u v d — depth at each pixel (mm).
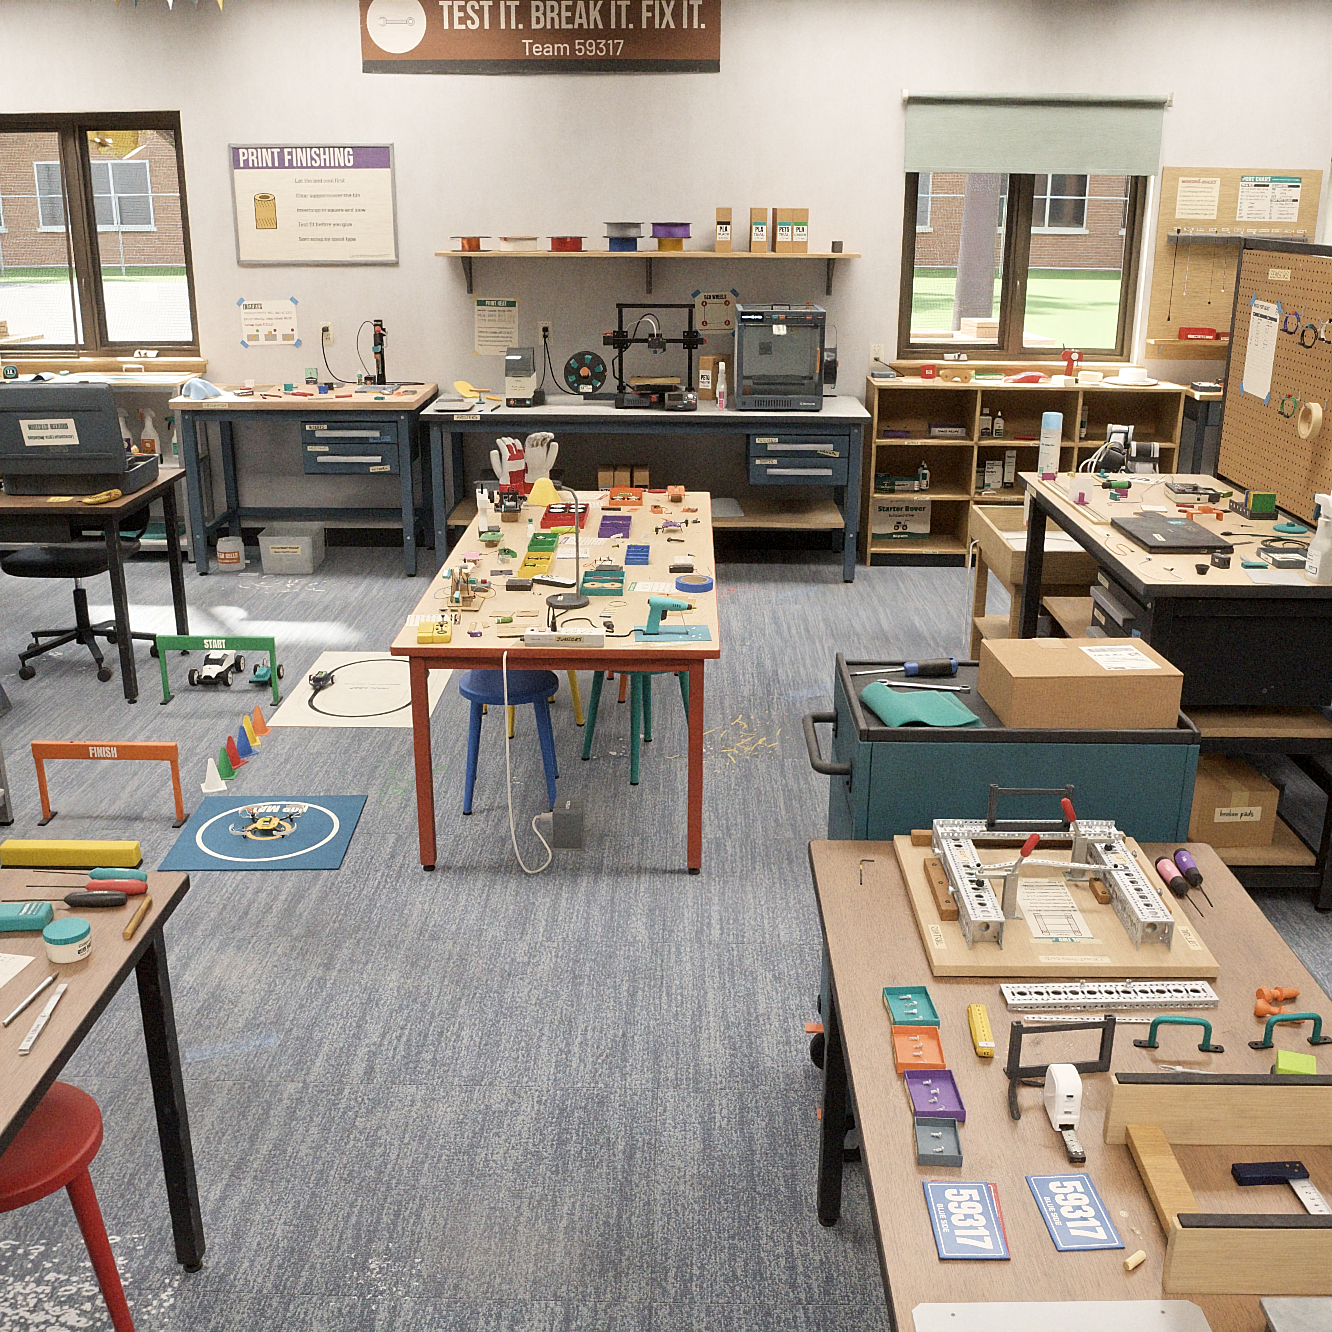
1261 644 3498
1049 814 2437
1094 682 2423
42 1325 2309
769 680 5432
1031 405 7131
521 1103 2909
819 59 6642
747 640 5911
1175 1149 1615
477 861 3962
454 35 6625
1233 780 3758
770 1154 2757
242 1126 2827
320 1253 2486
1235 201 6794
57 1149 2056
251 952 3479
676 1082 2982
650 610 3733
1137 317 7039
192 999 3272
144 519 5620
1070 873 2228
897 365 7060
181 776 4520
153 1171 2690
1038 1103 1701
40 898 2179
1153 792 2421
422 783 3815
